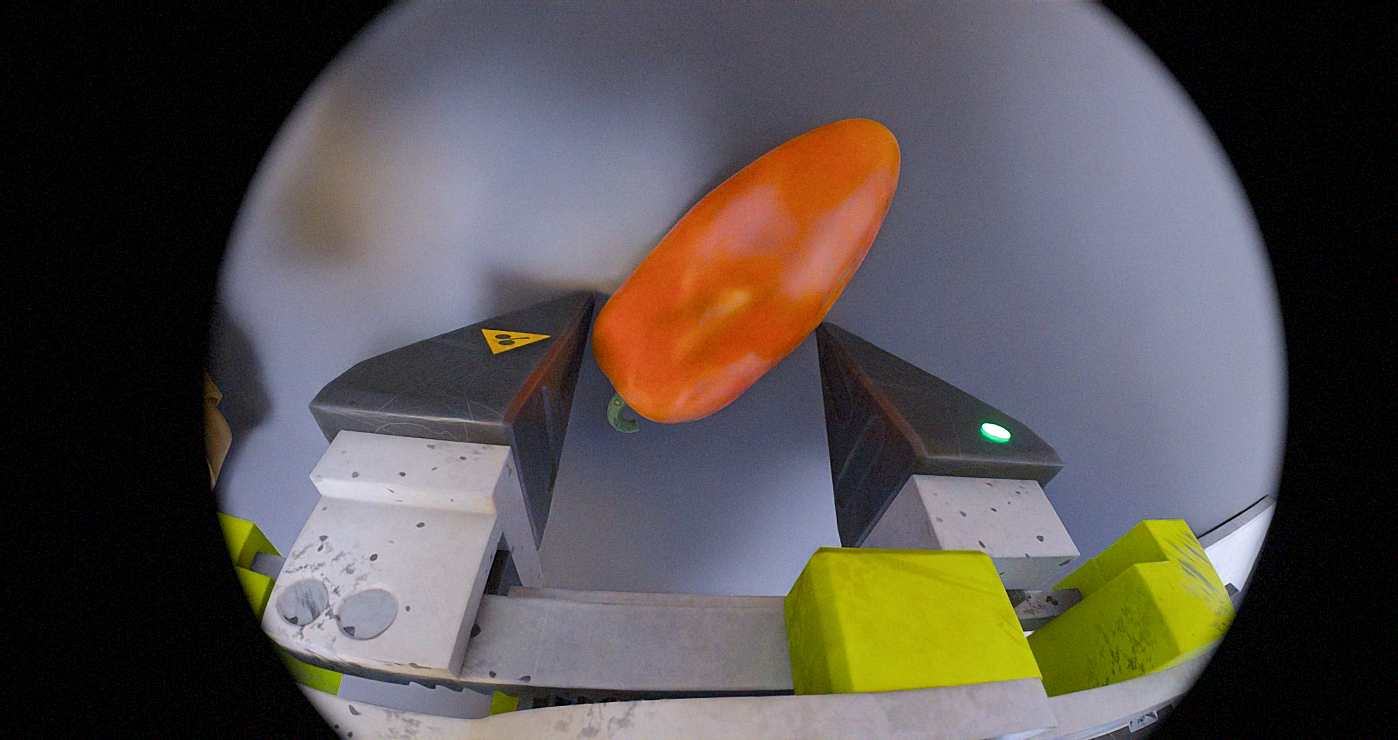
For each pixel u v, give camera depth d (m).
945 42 0.102
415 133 0.093
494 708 0.064
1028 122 0.112
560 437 0.087
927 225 0.119
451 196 0.100
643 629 0.052
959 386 0.140
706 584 0.157
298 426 0.115
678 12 0.092
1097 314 0.138
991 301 0.131
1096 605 0.067
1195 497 0.185
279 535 0.127
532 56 0.091
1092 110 0.112
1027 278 0.129
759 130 0.105
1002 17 0.100
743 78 0.100
